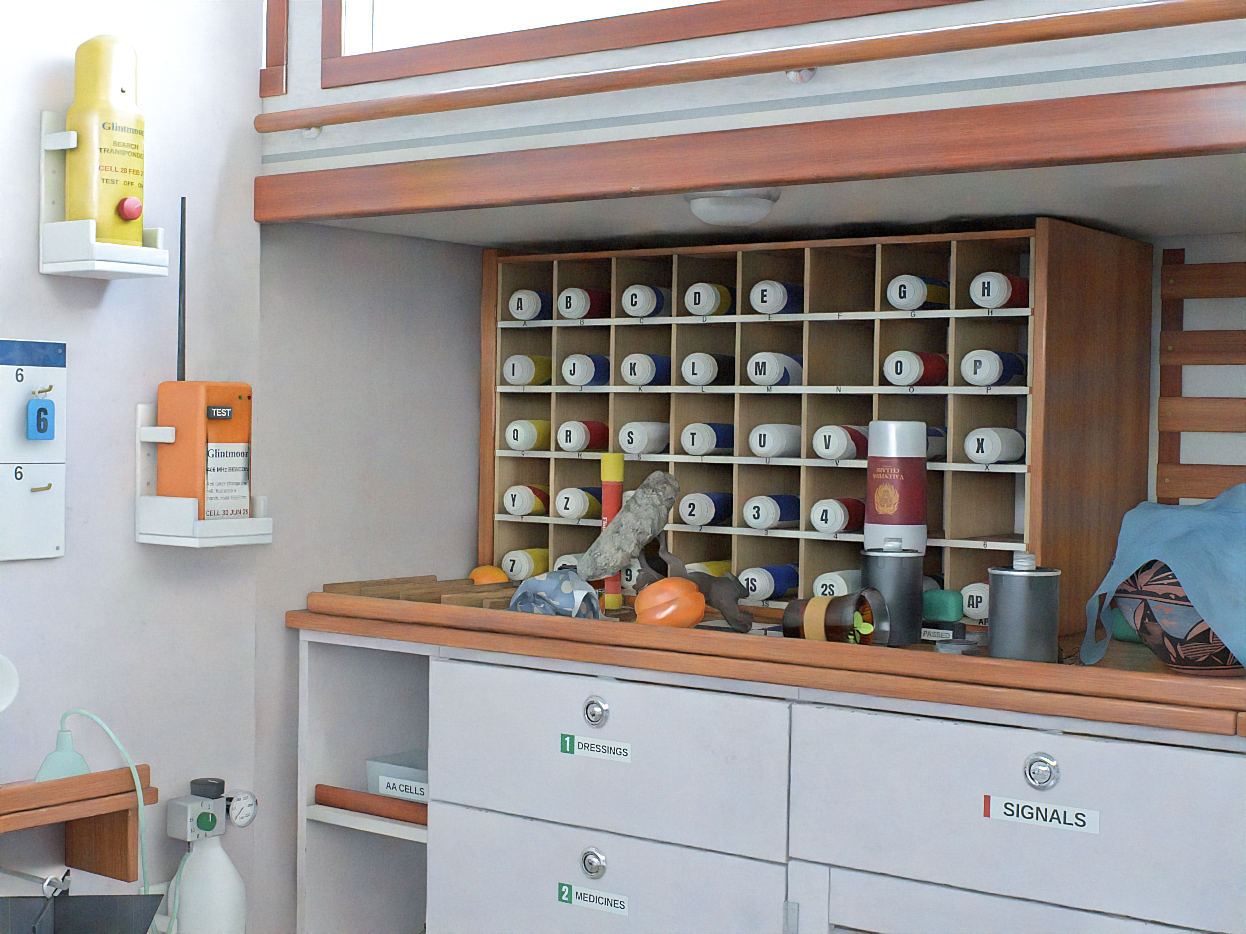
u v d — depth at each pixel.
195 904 2.354
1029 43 1.853
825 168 1.981
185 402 2.335
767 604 2.593
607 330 2.922
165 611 2.417
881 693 2.015
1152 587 2.014
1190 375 2.615
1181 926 1.833
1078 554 2.445
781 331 2.710
